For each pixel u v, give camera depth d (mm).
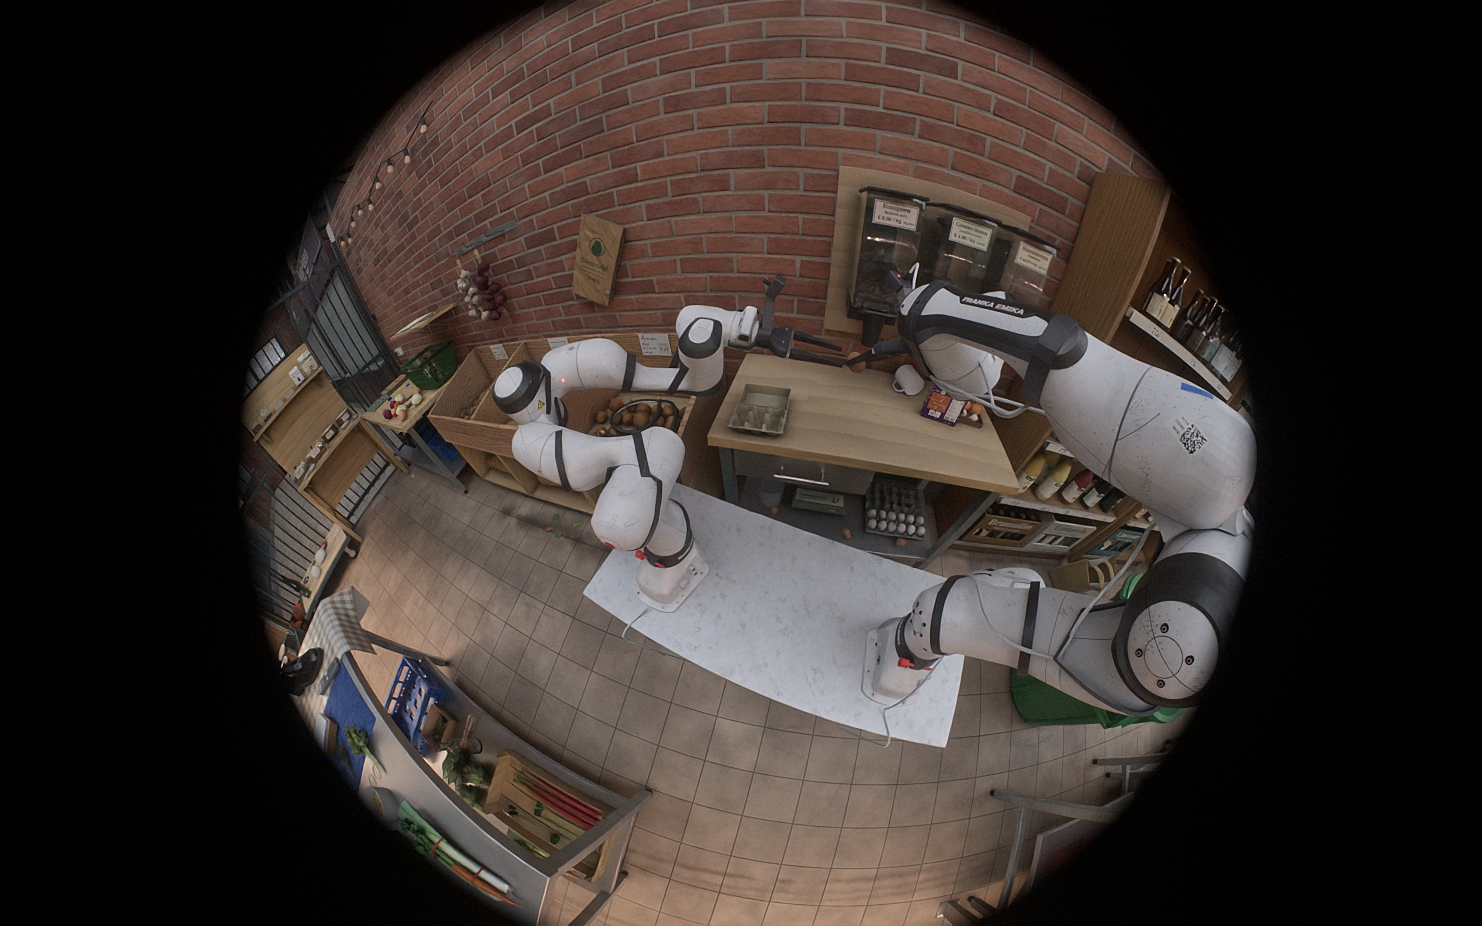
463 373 1385
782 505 1415
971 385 328
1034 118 254
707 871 512
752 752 874
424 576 1265
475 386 1502
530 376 471
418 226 765
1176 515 78
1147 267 336
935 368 346
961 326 244
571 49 289
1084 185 318
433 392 1364
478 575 1324
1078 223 419
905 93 366
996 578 339
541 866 174
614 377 581
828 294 930
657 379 662
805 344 1116
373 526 1469
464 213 763
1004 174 439
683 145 616
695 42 326
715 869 521
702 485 1236
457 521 1565
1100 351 131
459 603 1194
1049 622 197
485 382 1577
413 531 1481
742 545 807
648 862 519
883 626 604
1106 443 132
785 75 403
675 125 560
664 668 1104
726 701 1017
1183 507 70
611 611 681
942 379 356
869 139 513
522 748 664
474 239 876
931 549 1159
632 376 604
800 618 672
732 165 657
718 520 860
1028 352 178
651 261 963
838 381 1042
